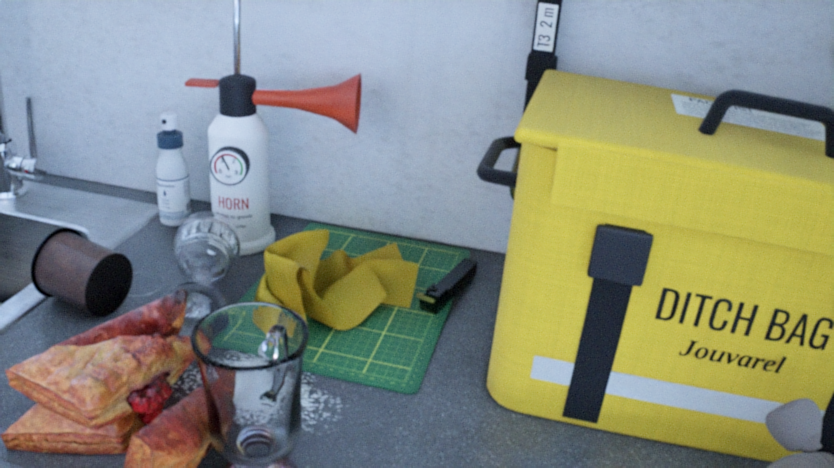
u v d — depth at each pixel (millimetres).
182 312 580
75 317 686
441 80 817
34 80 954
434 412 606
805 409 467
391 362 663
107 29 891
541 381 589
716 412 554
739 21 708
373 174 888
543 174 517
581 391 580
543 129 505
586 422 594
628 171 487
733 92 517
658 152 483
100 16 886
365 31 813
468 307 769
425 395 626
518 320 574
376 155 876
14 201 918
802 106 504
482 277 833
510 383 600
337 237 893
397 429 582
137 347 550
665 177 481
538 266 546
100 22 890
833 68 700
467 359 681
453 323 738
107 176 991
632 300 535
